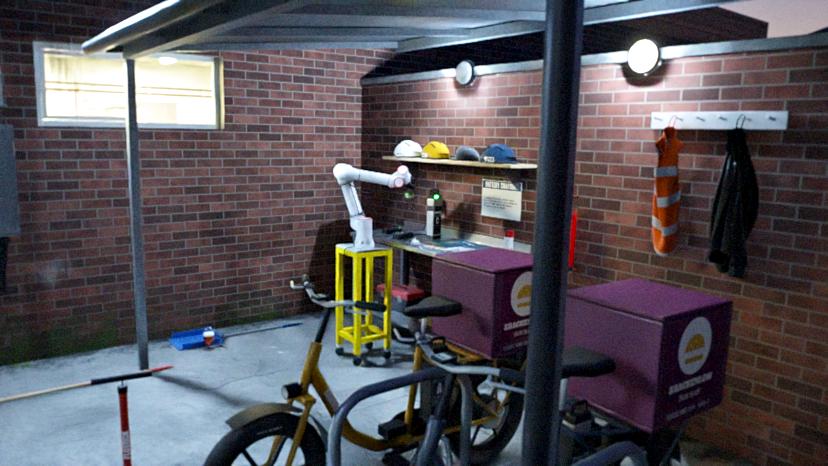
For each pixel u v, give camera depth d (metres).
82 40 4.531
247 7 2.546
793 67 3.056
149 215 5.003
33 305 4.576
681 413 2.315
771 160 3.175
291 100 5.627
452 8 3.465
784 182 3.135
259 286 5.690
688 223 3.559
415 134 5.462
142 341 4.457
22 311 4.536
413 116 5.464
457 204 5.105
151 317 5.125
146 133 4.901
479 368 1.785
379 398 4.117
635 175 3.803
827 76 2.941
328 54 5.790
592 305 2.402
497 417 3.226
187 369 4.541
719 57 3.340
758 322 3.292
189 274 5.273
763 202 3.224
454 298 3.109
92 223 4.749
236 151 5.377
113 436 3.512
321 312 6.074
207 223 5.308
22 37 4.298
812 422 3.116
